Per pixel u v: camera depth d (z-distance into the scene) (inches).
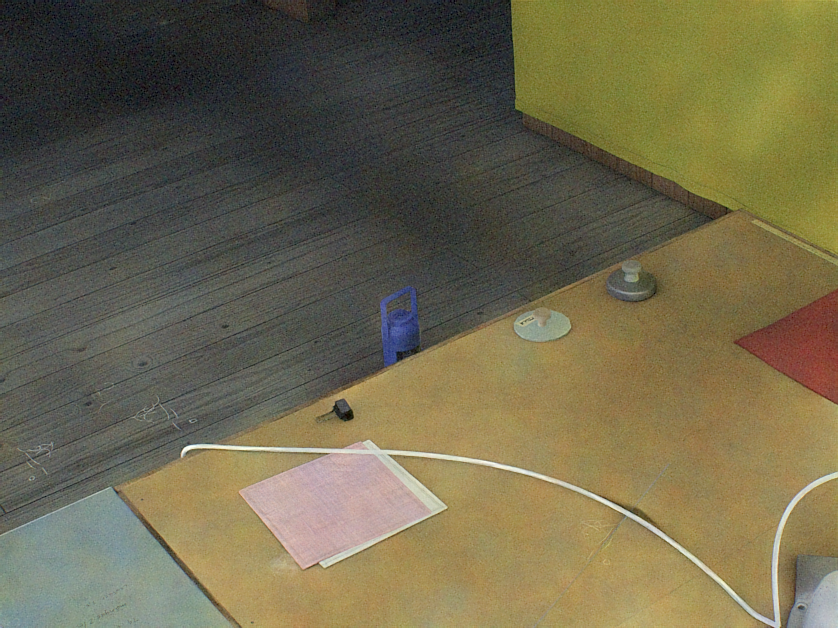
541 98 178.80
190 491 74.23
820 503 70.18
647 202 168.05
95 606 66.81
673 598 65.15
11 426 135.86
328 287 155.22
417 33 221.23
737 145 152.40
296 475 74.81
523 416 78.33
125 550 70.33
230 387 139.70
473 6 230.83
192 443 132.05
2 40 233.74
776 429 75.77
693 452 74.57
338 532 70.56
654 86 159.54
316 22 228.54
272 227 168.00
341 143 187.04
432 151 183.37
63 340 149.03
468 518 71.16
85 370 143.77
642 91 161.35
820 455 73.53
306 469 75.21
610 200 168.98
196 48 222.08
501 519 70.94
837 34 133.63
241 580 68.04
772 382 79.57
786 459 73.47
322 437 77.74
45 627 65.62
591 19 164.84
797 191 147.17
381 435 77.60
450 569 67.96
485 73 205.30
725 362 81.60
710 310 86.52
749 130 149.54
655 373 81.10
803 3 136.10
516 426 77.58
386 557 68.98
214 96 204.19
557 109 176.86
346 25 226.41
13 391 141.14
